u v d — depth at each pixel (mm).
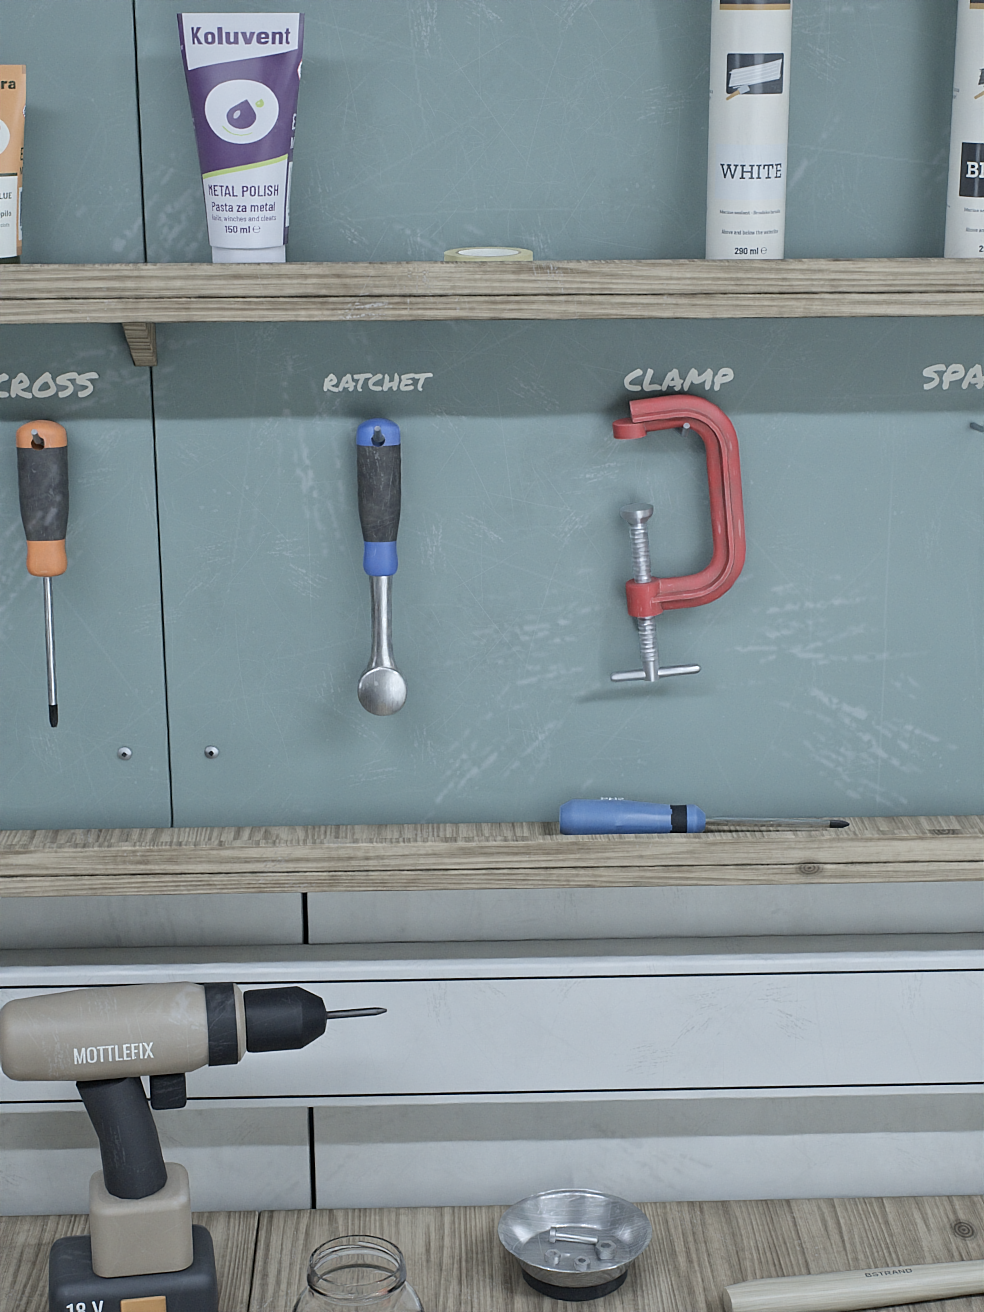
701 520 1542
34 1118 1680
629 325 1502
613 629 1563
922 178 1480
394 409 1512
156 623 1550
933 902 1656
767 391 1518
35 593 1540
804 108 1465
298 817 1595
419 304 1385
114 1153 1504
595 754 1589
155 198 1466
